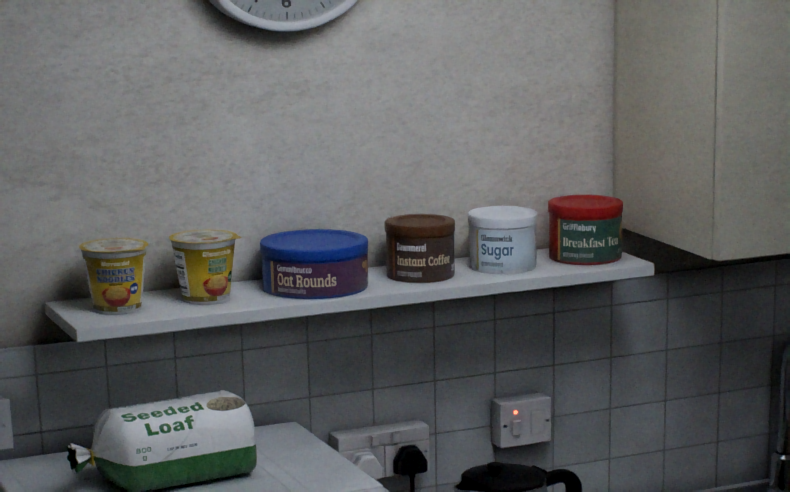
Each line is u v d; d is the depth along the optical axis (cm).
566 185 306.8
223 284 275.5
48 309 276.4
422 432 302.5
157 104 277.7
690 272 318.8
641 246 315.1
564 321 311.9
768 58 279.5
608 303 314.2
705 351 324.0
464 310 304.3
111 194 278.5
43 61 269.7
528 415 309.7
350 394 300.4
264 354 293.1
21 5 266.4
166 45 275.9
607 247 296.0
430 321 302.5
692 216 289.8
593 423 319.0
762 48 278.7
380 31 288.0
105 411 265.7
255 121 284.1
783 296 327.3
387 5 287.4
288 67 283.9
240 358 291.7
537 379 312.7
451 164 298.1
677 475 328.3
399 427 302.0
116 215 279.5
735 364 327.1
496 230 289.5
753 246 286.8
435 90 293.9
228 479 269.5
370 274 292.0
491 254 290.7
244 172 285.5
